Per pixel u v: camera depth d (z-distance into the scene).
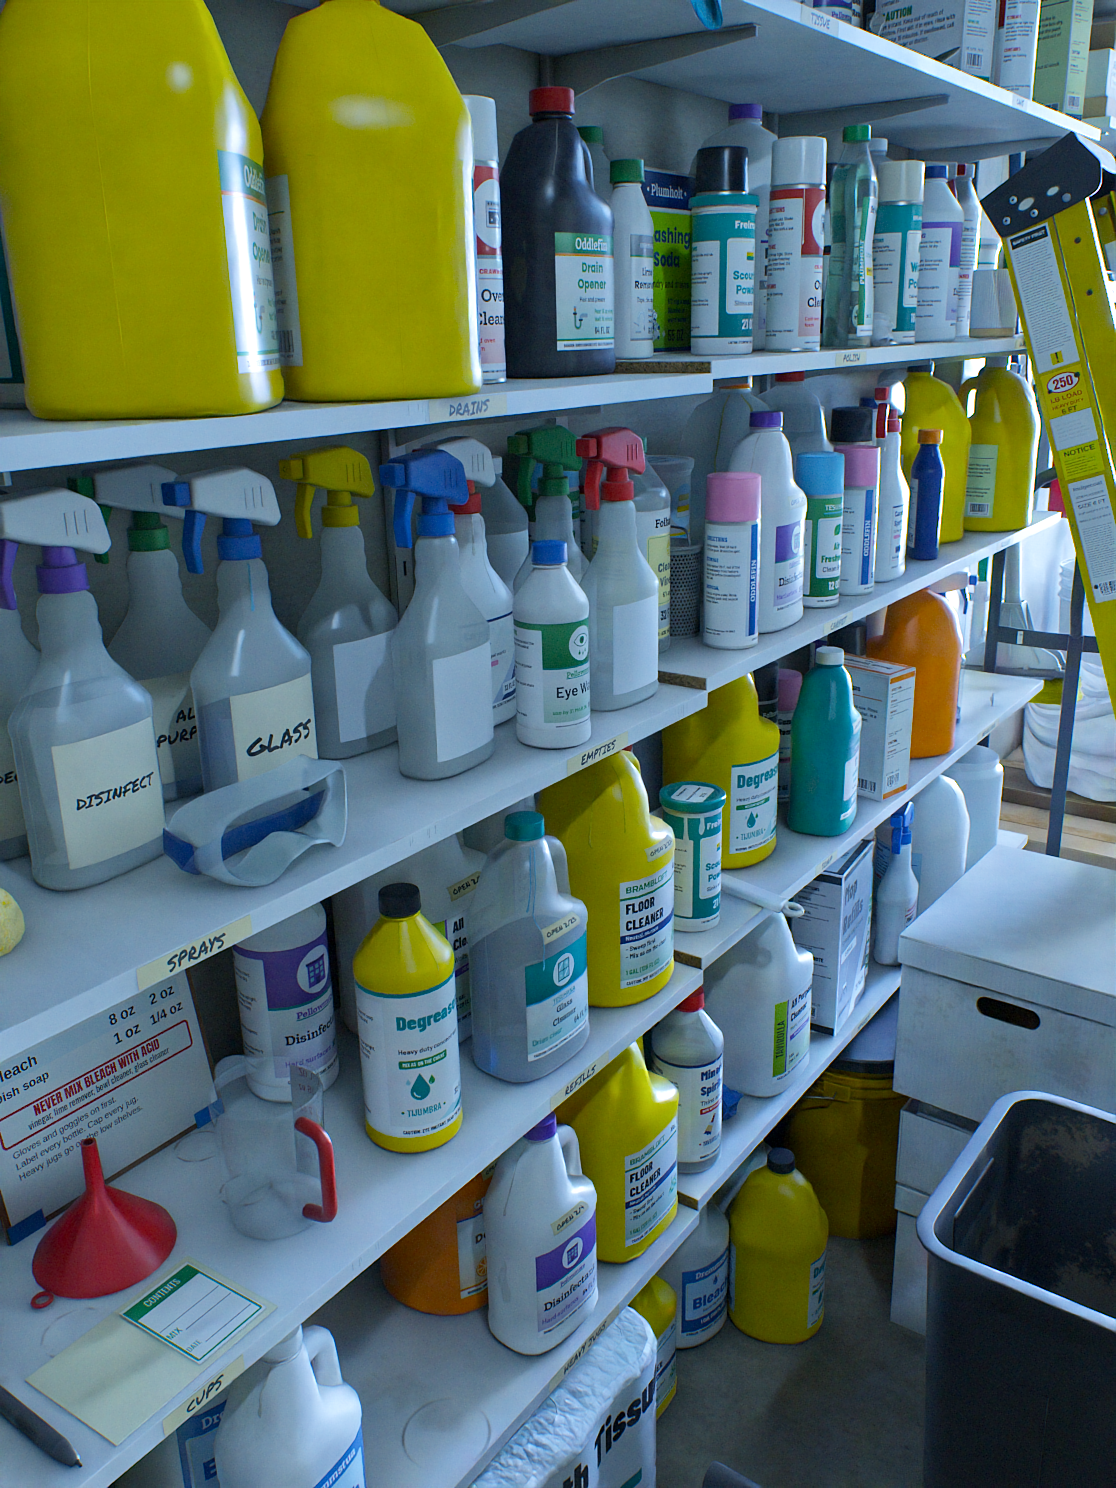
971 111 1.870
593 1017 1.365
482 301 1.103
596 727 1.238
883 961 2.121
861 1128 2.110
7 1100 1.040
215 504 0.943
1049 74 2.114
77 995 0.758
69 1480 0.828
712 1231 1.940
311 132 0.837
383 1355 1.358
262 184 0.812
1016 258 1.957
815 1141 2.156
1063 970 1.703
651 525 1.401
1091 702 3.089
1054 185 1.901
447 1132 1.154
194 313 0.748
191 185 0.728
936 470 1.933
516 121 1.412
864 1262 2.141
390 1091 1.126
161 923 0.847
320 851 0.958
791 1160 1.939
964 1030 1.794
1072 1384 1.057
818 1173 2.174
